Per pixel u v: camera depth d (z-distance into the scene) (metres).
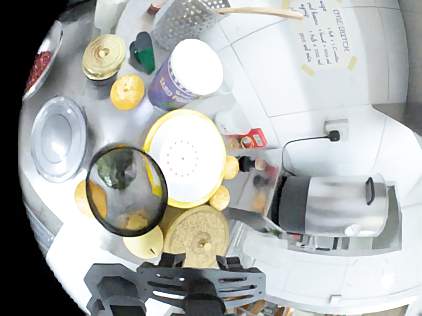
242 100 0.499
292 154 0.634
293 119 0.487
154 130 0.205
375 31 0.161
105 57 0.091
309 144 0.550
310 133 0.506
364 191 0.312
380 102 0.295
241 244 0.453
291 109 0.458
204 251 0.266
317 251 0.483
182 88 0.179
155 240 0.153
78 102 0.088
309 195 0.401
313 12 0.202
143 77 0.209
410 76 0.169
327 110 0.407
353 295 0.383
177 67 0.153
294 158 0.650
